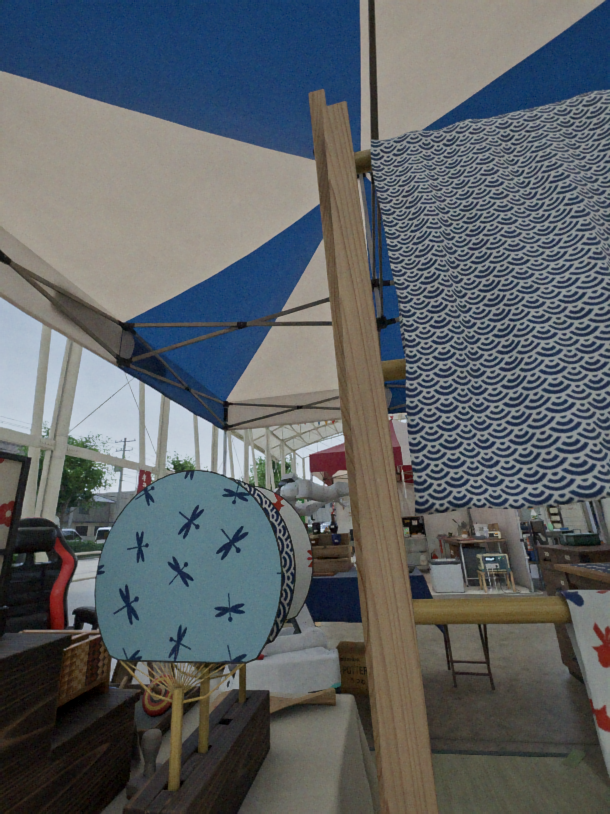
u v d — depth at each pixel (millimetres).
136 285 1993
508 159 417
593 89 1331
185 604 385
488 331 369
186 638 374
